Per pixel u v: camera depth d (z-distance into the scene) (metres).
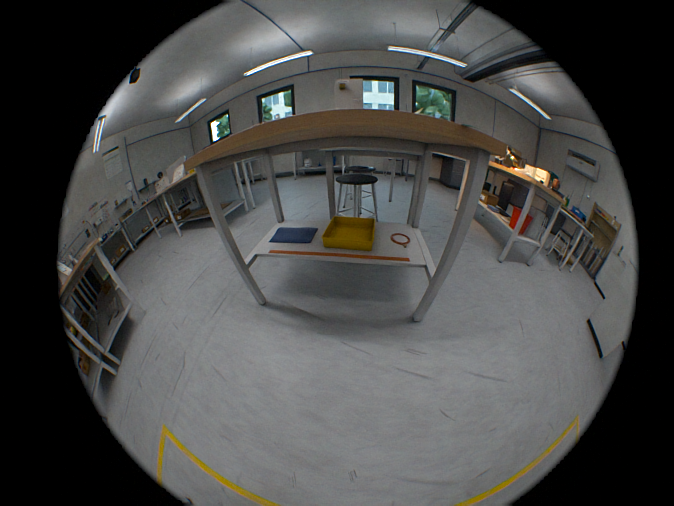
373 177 1.180
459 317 0.777
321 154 3.645
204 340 0.656
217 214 0.488
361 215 1.760
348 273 1.080
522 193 2.502
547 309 0.647
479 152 0.258
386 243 0.812
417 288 0.963
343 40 1.130
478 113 2.042
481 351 0.597
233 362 0.598
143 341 0.485
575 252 1.214
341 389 0.554
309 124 0.265
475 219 1.826
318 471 0.261
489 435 0.250
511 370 0.457
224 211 1.634
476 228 1.613
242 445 0.291
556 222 1.661
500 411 0.320
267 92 2.388
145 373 0.325
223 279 1.042
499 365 0.506
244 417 0.402
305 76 2.113
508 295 0.839
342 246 0.771
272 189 0.878
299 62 1.777
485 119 2.075
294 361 0.645
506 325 0.670
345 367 0.631
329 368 0.627
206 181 0.395
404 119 0.237
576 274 0.830
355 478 0.238
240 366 0.590
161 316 0.702
